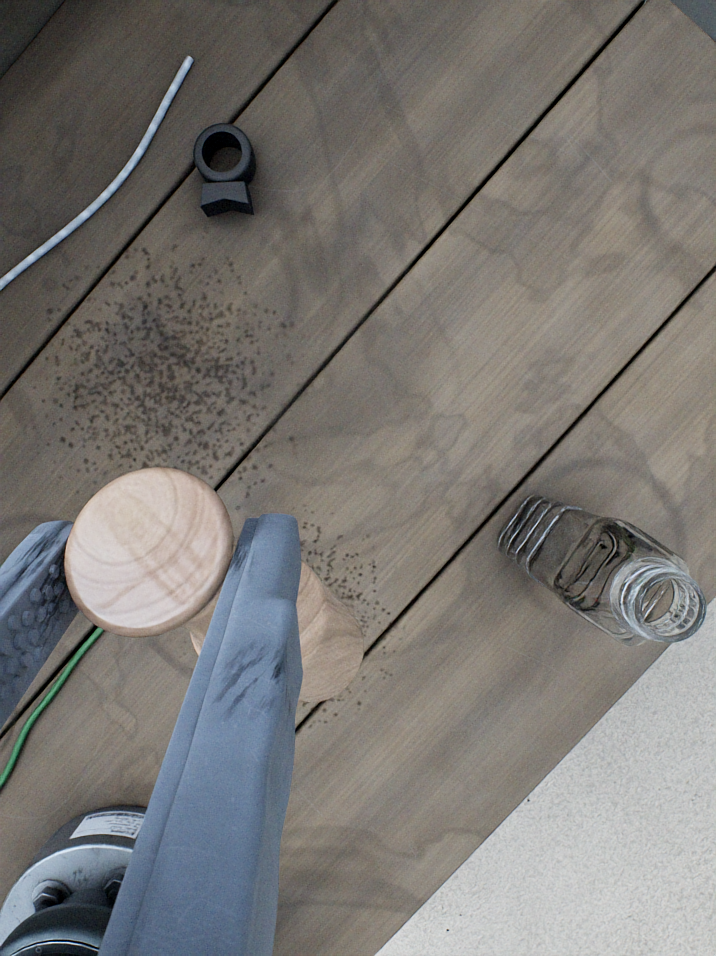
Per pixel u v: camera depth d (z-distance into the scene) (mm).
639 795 1271
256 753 80
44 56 429
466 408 438
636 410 436
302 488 443
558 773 1271
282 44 426
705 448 436
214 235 434
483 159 428
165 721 455
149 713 455
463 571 444
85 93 430
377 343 436
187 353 439
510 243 431
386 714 451
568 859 1281
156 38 427
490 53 423
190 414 441
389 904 460
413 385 437
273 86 427
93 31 427
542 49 423
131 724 455
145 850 69
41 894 406
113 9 426
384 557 445
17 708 456
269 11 424
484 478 440
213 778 76
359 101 427
